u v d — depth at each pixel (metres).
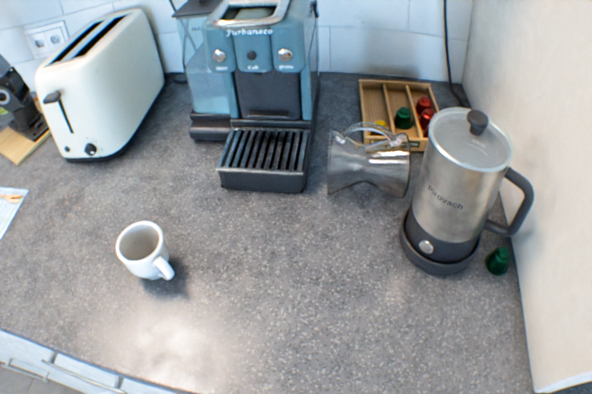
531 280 0.374
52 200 0.567
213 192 0.552
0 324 0.406
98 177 0.595
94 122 0.556
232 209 0.528
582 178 0.279
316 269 0.456
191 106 0.708
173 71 0.804
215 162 0.595
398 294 0.424
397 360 0.369
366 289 0.433
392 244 0.472
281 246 0.482
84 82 0.505
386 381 0.355
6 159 0.669
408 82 0.671
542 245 0.357
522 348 0.350
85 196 0.567
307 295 0.434
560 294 0.300
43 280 0.458
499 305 0.394
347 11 0.652
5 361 1.062
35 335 0.397
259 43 0.427
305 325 0.408
